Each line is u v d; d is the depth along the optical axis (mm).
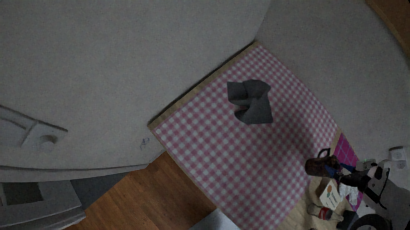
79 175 381
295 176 447
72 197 920
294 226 378
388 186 106
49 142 184
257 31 618
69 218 734
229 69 590
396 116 205
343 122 484
